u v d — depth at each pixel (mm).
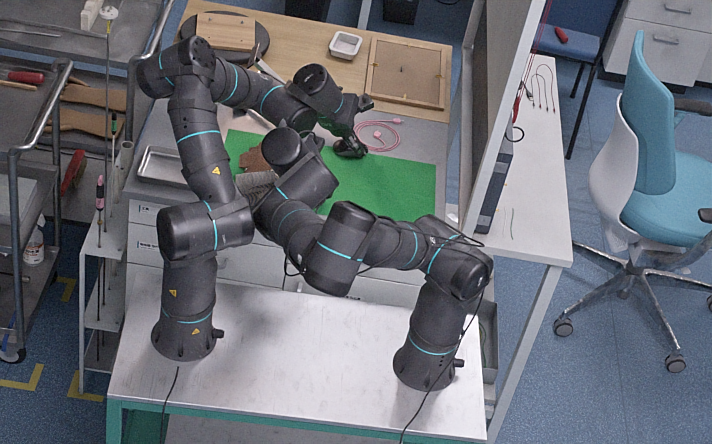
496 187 2965
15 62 3954
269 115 2975
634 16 5107
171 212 2529
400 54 3712
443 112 3529
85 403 3543
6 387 3539
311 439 3184
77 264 3974
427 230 2550
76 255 4005
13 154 3004
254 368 2791
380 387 2812
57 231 3737
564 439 3750
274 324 2909
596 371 4002
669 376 4042
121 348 2769
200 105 2605
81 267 3198
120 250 3201
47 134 3702
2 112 3182
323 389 2778
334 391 2779
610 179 3804
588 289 4311
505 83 2737
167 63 2650
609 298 4293
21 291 3349
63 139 3696
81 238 4071
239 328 2880
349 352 2881
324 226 2314
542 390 3894
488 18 3303
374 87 3550
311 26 3768
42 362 3633
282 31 3718
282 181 2649
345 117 3027
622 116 3692
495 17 3159
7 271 3692
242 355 2816
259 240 3107
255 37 3597
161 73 2657
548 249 3085
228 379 2753
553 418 3810
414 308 3034
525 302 4202
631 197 3833
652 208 3828
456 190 4621
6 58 3947
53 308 3808
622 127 3686
